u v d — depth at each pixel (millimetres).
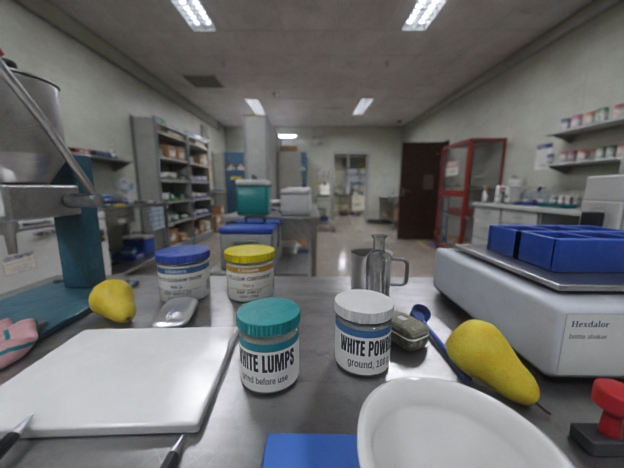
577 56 2789
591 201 630
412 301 553
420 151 5408
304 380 325
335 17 2890
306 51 3612
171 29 3116
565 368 308
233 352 380
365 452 156
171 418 257
